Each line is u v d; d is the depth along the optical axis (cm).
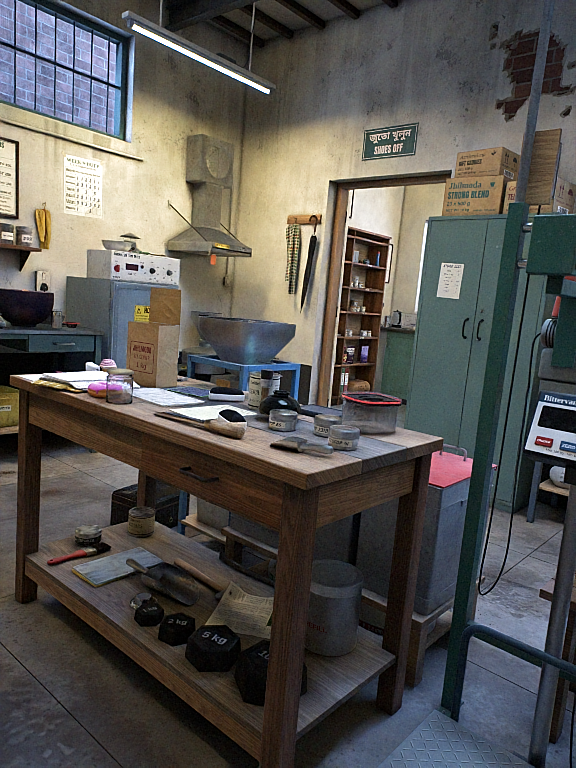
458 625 165.0
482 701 175.0
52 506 295.1
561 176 355.2
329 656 159.6
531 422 136.6
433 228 366.0
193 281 512.9
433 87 405.9
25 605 204.7
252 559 254.6
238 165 530.1
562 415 133.1
